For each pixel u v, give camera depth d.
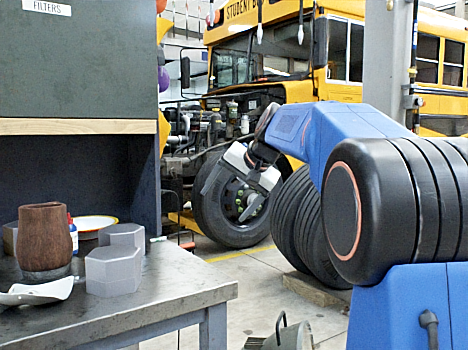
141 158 1.401
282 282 3.083
